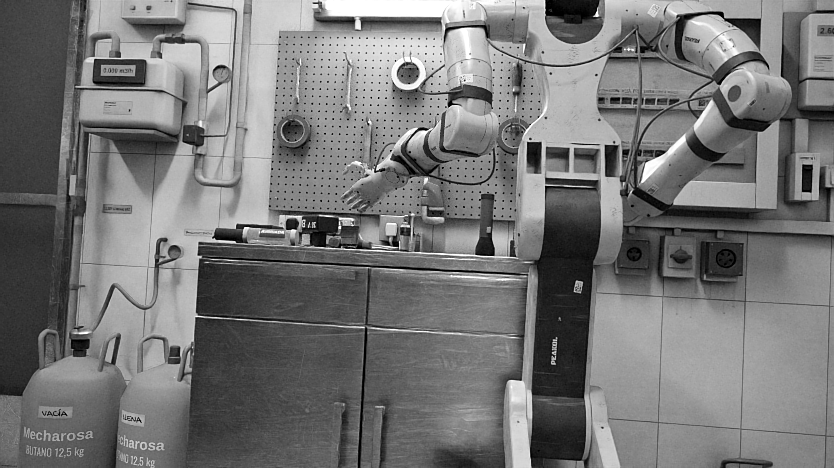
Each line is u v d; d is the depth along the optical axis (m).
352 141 2.133
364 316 1.638
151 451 1.845
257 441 1.656
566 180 1.287
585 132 1.285
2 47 2.407
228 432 1.666
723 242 1.935
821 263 1.974
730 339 1.995
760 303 1.990
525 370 1.334
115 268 2.240
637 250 1.976
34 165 2.372
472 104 1.226
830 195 1.959
